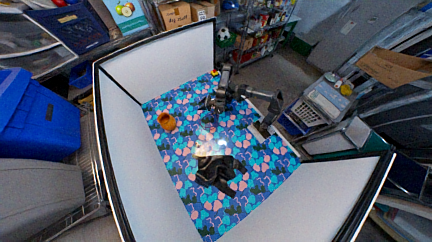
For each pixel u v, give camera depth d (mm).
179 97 1145
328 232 283
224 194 757
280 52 2636
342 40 1636
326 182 479
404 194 1205
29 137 352
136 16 748
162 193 579
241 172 817
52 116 471
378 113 1328
